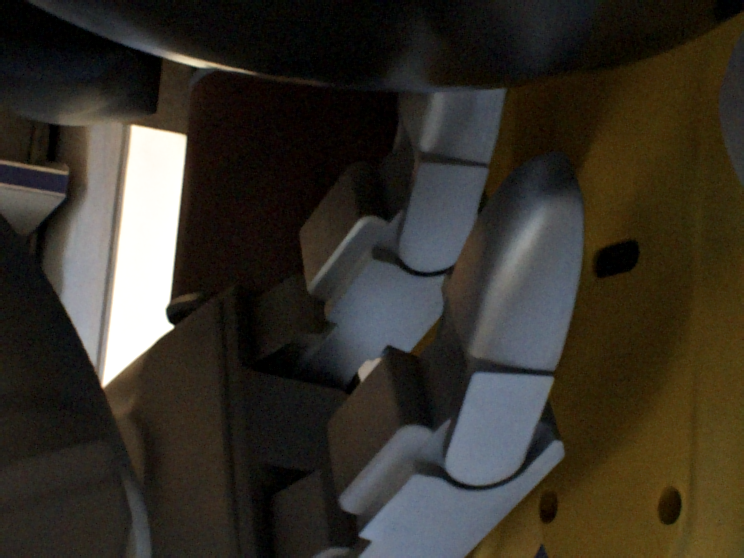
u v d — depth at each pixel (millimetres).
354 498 256
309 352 308
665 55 281
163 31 200
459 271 241
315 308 314
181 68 408
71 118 267
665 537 259
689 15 181
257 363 310
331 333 303
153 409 307
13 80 245
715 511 254
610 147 293
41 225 2813
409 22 190
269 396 299
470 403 238
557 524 290
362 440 256
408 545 261
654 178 278
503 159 332
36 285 86
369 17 189
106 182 2213
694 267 264
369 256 292
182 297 387
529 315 229
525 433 245
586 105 304
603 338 285
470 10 184
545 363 235
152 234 2129
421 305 301
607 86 298
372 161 377
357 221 290
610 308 285
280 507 277
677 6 178
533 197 224
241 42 202
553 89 329
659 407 266
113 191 2153
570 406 292
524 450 248
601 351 285
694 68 272
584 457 285
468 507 256
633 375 275
